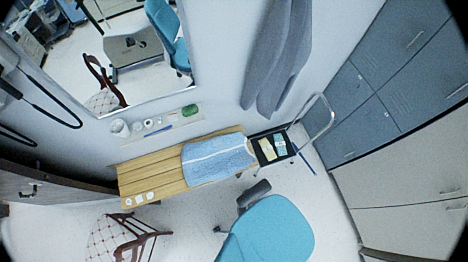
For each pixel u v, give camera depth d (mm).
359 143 1104
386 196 949
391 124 820
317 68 990
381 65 772
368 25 745
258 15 549
